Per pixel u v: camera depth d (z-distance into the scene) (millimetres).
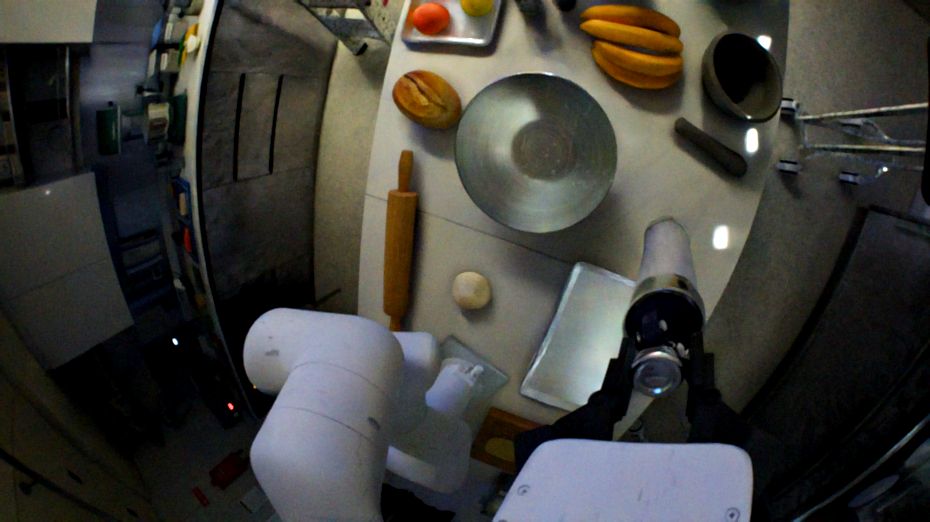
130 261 997
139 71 682
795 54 524
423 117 483
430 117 483
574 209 454
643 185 446
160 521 626
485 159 500
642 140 421
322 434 127
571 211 456
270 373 190
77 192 481
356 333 211
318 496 103
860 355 407
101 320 691
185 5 614
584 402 628
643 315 156
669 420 1423
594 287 539
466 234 605
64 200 422
